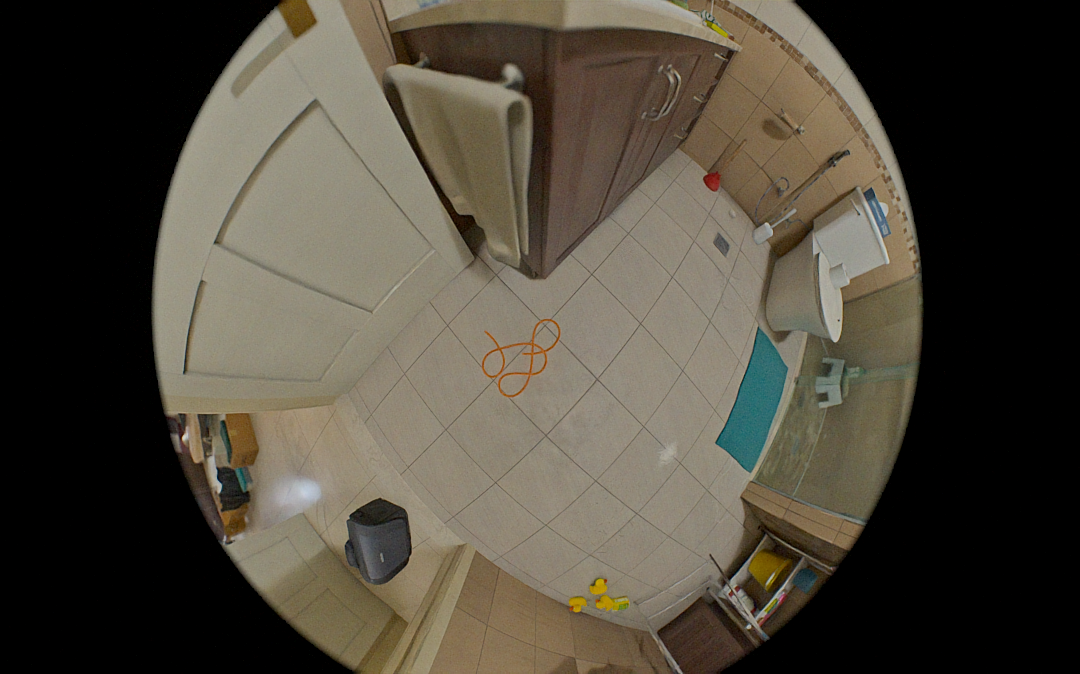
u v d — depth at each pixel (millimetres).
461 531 674
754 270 945
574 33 127
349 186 324
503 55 178
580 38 136
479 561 595
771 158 642
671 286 919
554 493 728
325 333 513
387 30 174
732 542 559
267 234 208
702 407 790
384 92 297
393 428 783
